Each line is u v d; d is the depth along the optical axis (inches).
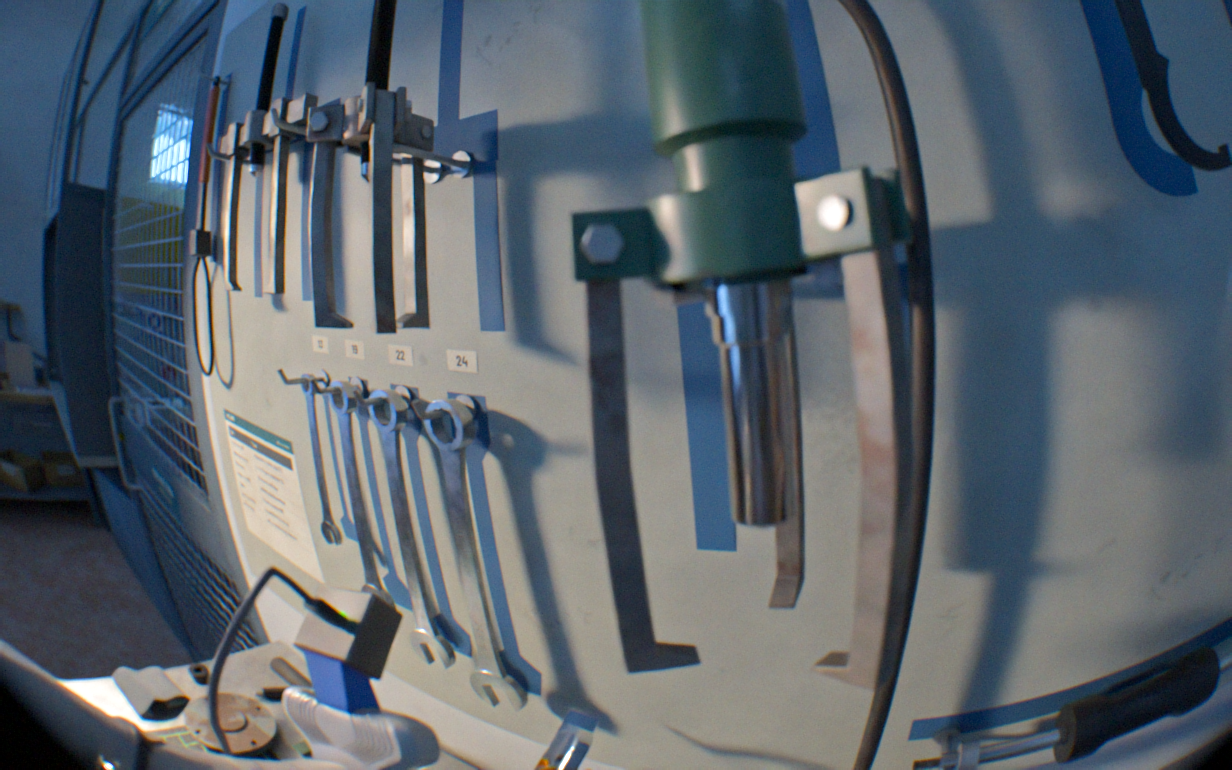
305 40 21.40
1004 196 9.61
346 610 5.76
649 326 12.29
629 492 6.53
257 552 18.01
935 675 6.96
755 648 9.12
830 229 6.10
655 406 11.80
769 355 7.02
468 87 16.11
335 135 12.66
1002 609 6.98
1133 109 8.48
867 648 4.49
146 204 97.56
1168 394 6.73
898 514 4.93
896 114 9.82
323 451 16.34
